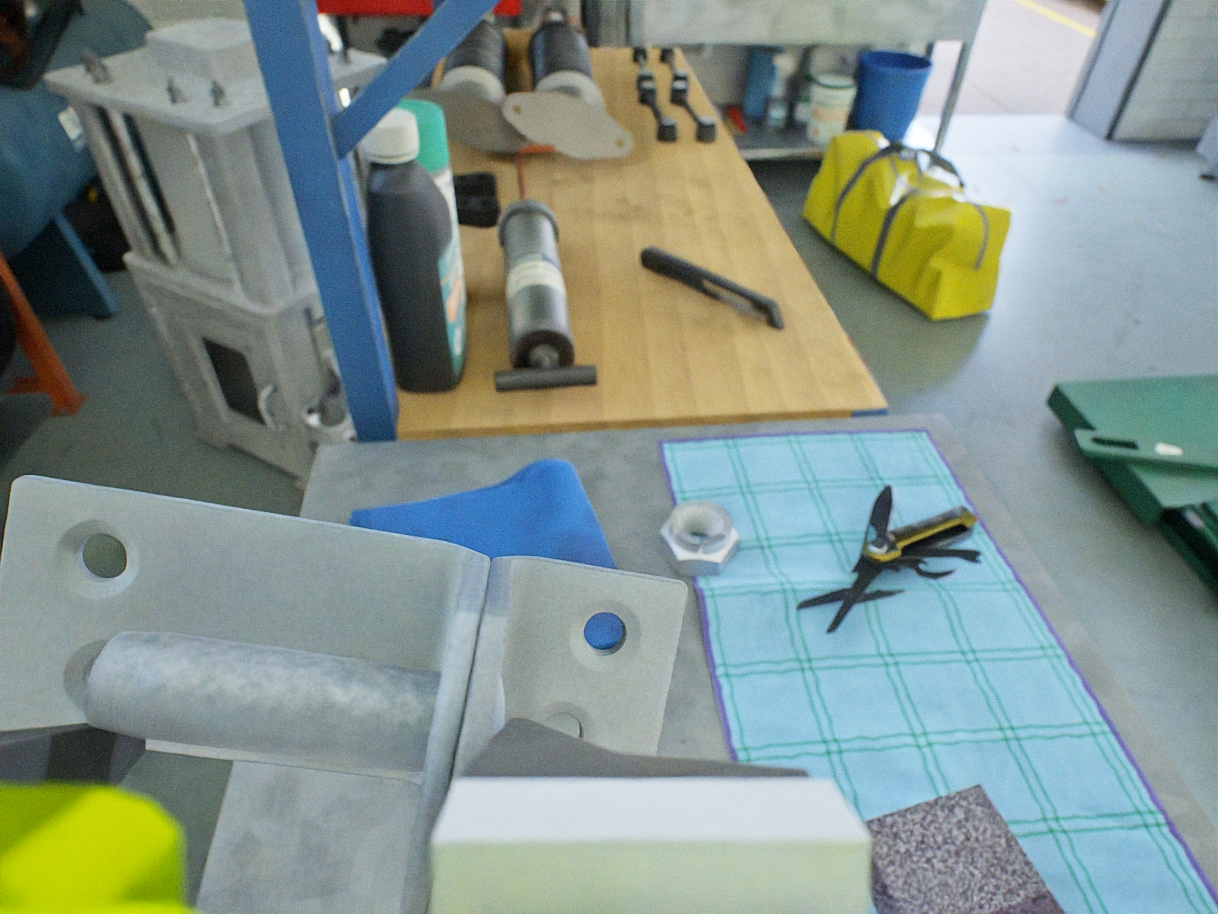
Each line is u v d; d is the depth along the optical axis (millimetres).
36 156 1988
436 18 475
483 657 110
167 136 1386
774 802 73
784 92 3396
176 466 1878
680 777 83
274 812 392
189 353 1727
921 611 488
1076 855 385
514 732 117
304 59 476
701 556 501
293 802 396
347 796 399
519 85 1351
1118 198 3198
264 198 1403
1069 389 2032
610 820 69
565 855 66
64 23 2180
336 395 1655
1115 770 419
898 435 624
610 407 707
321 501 555
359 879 370
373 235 613
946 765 419
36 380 1980
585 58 1188
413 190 593
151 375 2145
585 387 729
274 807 394
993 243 2322
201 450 1923
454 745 106
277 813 392
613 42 3128
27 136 1972
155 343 2259
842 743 426
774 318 805
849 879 67
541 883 66
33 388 1974
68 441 1935
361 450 596
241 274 1478
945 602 492
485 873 66
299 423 1684
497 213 964
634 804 72
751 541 535
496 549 518
